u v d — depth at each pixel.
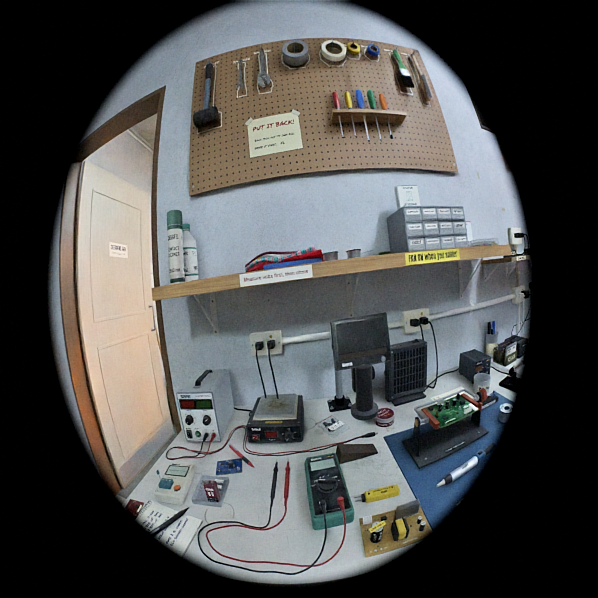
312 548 0.267
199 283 0.594
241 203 0.812
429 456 0.390
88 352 1.028
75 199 0.962
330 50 0.759
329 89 0.766
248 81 0.778
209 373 0.734
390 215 0.737
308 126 0.775
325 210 0.800
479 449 0.338
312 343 0.814
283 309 0.815
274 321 0.818
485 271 0.768
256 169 0.787
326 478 0.383
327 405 0.756
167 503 0.351
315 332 0.812
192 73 0.807
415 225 0.633
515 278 0.763
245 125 0.784
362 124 0.765
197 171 0.796
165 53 0.809
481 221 0.769
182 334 0.834
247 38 0.791
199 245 0.823
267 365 0.823
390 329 0.801
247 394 0.829
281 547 0.275
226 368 0.830
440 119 0.746
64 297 0.888
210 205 0.817
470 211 0.771
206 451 0.555
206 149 0.793
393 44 0.742
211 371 0.734
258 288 0.817
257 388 0.827
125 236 1.487
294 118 0.775
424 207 0.636
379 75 0.753
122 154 1.614
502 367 0.620
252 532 0.308
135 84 0.820
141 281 1.682
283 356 0.819
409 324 0.769
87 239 1.076
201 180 0.796
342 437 0.568
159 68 0.813
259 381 0.826
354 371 0.485
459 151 0.765
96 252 1.166
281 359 0.820
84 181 1.001
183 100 0.812
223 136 0.789
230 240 0.817
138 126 1.710
